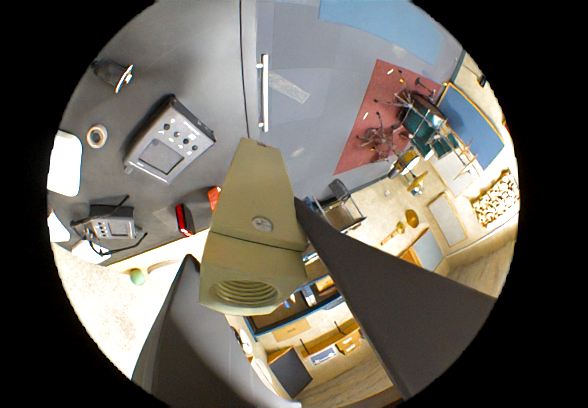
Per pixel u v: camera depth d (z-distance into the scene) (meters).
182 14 0.063
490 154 1.139
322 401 1.110
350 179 3.021
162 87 0.121
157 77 0.108
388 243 2.942
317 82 1.113
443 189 2.578
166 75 0.112
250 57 0.143
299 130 1.510
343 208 3.124
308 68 0.979
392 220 3.199
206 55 0.117
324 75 1.070
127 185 0.188
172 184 0.242
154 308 0.501
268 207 0.051
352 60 0.990
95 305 0.191
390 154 2.887
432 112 1.245
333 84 1.173
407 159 1.719
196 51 0.108
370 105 1.531
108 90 0.078
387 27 0.682
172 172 0.192
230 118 0.201
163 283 0.690
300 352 1.955
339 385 1.348
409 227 3.128
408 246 2.907
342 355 1.895
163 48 0.085
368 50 0.914
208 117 0.184
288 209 0.054
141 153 0.144
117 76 0.068
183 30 0.080
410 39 0.775
